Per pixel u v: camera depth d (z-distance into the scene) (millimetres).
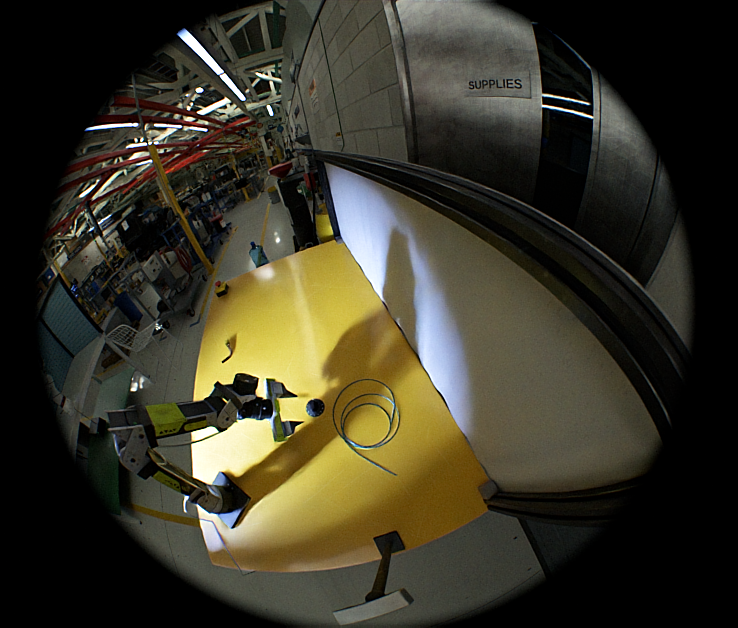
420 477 428
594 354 123
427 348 568
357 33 473
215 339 872
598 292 86
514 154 352
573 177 239
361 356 720
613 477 69
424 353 604
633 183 117
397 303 706
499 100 288
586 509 68
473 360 360
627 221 162
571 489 130
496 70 229
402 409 572
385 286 768
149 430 204
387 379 647
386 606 65
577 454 136
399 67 470
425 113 548
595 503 63
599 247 246
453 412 515
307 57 1215
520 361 233
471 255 273
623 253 192
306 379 684
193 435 542
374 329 792
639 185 106
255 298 1035
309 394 644
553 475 172
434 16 194
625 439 72
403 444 500
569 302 113
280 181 2216
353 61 673
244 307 1000
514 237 156
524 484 244
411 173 256
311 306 927
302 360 739
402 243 495
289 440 540
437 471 431
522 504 195
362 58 598
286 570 241
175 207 2133
